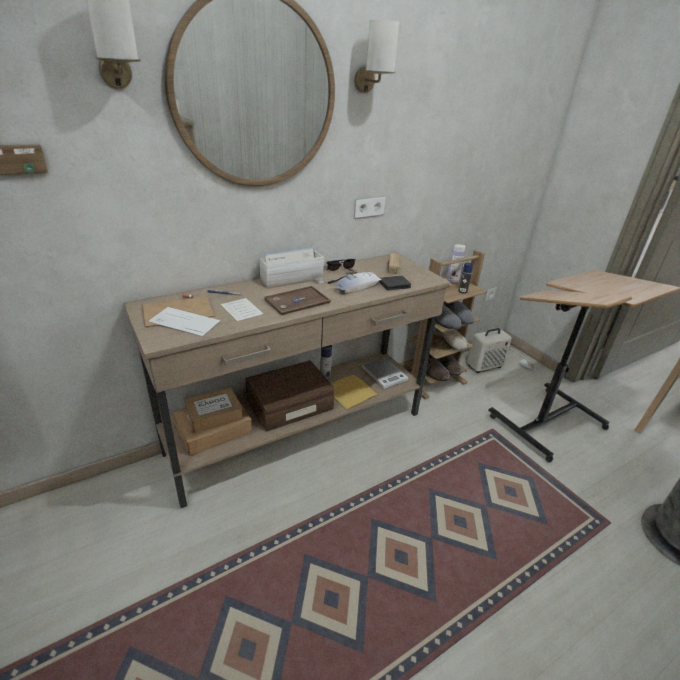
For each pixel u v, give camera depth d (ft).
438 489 6.630
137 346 5.960
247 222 5.912
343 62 5.548
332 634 4.889
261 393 6.582
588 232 8.152
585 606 5.304
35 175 4.522
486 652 4.833
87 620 4.901
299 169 5.847
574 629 5.079
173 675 4.494
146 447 6.778
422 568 5.580
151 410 6.549
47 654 4.593
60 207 4.763
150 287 5.669
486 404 8.389
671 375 7.321
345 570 5.508
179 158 5.124
